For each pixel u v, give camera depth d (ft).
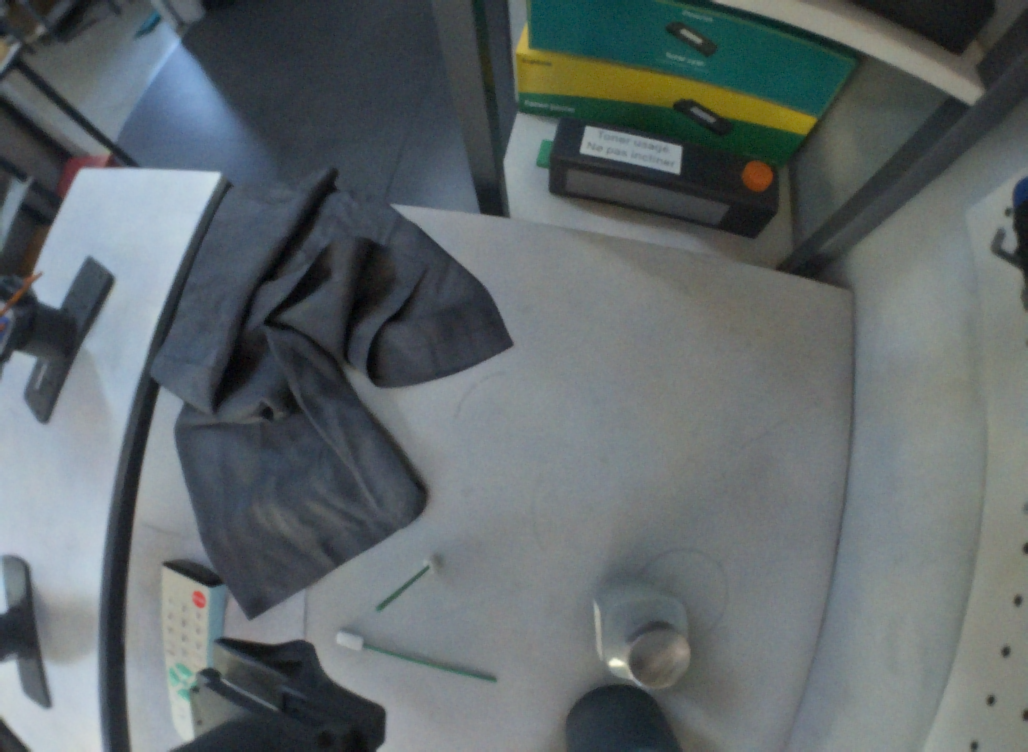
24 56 6.875
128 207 1.371
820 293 1.179
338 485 1.042
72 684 0.969
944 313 0.787
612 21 1.219
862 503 0.985
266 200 1.297
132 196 1.382
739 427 1.108
